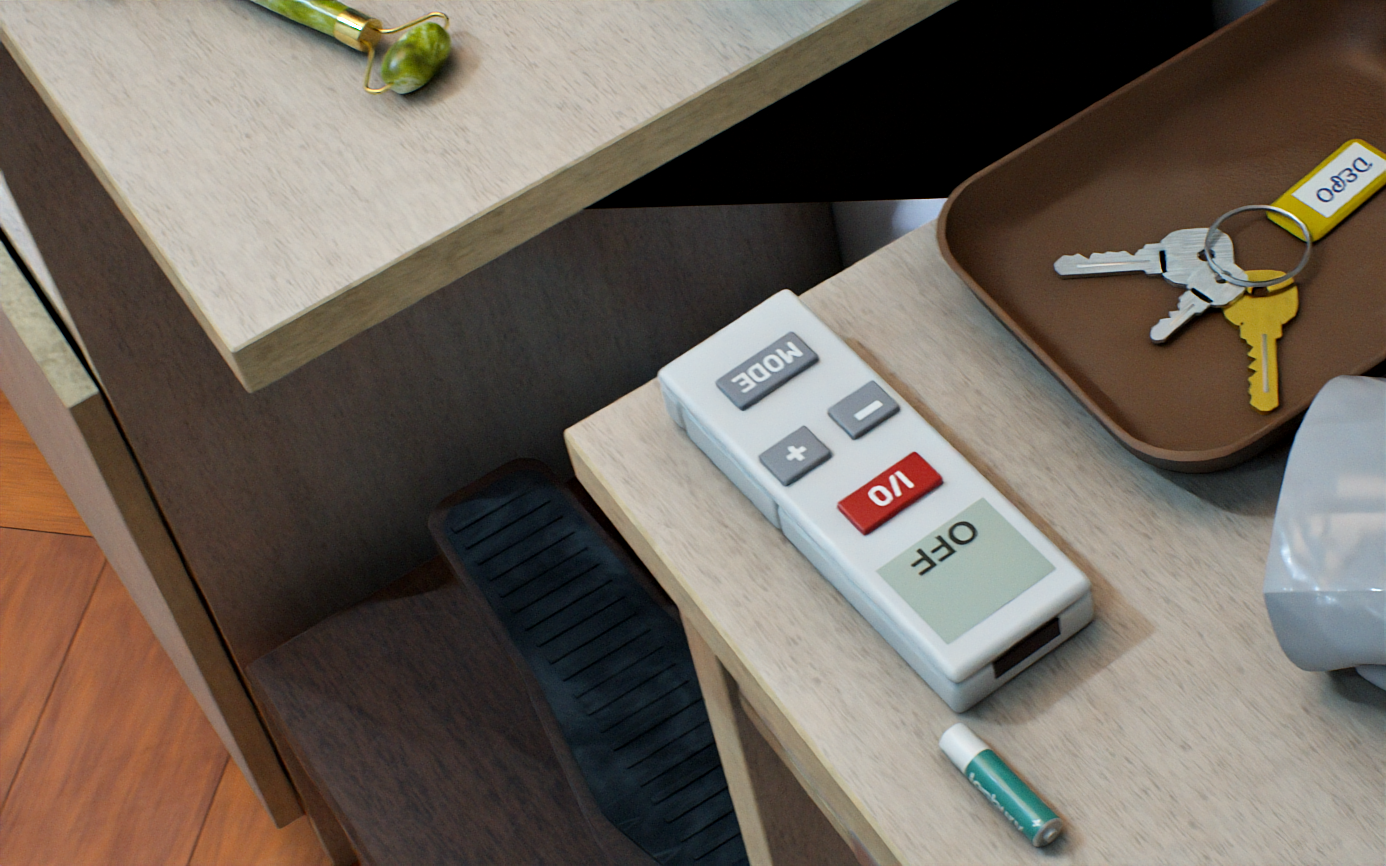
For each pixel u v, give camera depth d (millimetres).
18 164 1407
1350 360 964
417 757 1609
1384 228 994
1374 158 1008
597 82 1007
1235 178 1016
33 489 2107
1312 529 878
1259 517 939
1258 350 969
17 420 2146
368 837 1584
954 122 1149
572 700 1529
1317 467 887
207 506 1618
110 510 1652
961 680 898
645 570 1660
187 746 1959
